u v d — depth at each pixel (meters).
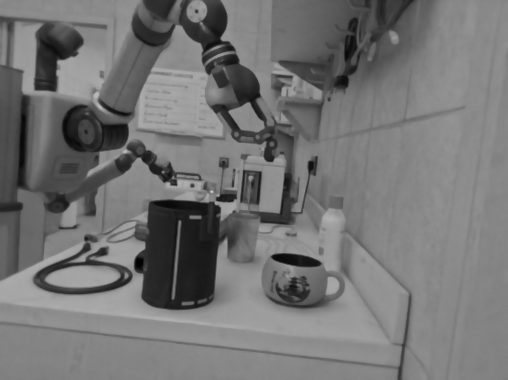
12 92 1.020
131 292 0.623
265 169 1.333
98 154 5.076
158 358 0.546
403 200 0.592
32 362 0.554
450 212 0.442
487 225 0.356
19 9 3.370
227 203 1.728
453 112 0.462
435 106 0.511
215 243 0.599
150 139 3.427
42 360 0.553
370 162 0.800
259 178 1.337
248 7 3.306
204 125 3.381
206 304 0.598
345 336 0.542
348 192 0.977
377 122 0.778
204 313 0.570
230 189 2.387
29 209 2.674
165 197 3.046
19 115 1.047
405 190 0.588
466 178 0.390
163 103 3.380
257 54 3.334
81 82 5.311
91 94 5.633
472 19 0.434
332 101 1.391
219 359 0.543
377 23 0.649
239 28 3.322
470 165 0.384
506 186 0.353
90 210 5.962
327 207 1.267
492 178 0.353
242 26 3.320
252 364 0.542
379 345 0.533
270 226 1.285
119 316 0.544
